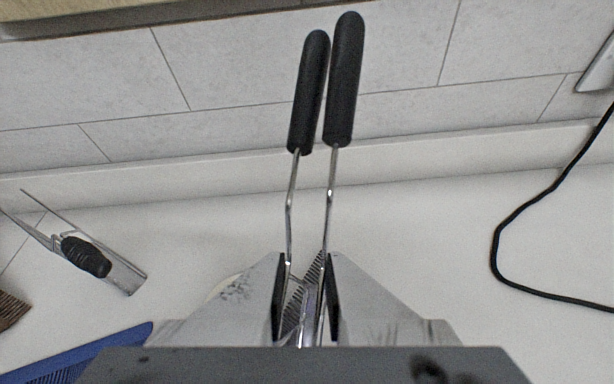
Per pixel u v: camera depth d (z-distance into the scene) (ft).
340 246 1.202
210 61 0.968
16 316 1.110
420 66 1.007
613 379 0.829
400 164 1.316
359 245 1.197
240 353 0.174
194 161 1.266
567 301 0.965
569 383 0.833
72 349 1.019
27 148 1.237
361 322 0.238
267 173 1.334
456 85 1.069
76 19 0.857
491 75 1.042
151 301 1.122
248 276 0.318
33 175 1.310
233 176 1.342
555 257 1.083
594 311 0.950
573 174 1.335
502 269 1.072
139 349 0.176
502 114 1.180
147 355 0.172
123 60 0.956
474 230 1.192
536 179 1.337
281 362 0.168
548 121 1.216
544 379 0.844
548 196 1.268
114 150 1.262
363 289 0.296
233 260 1.207
